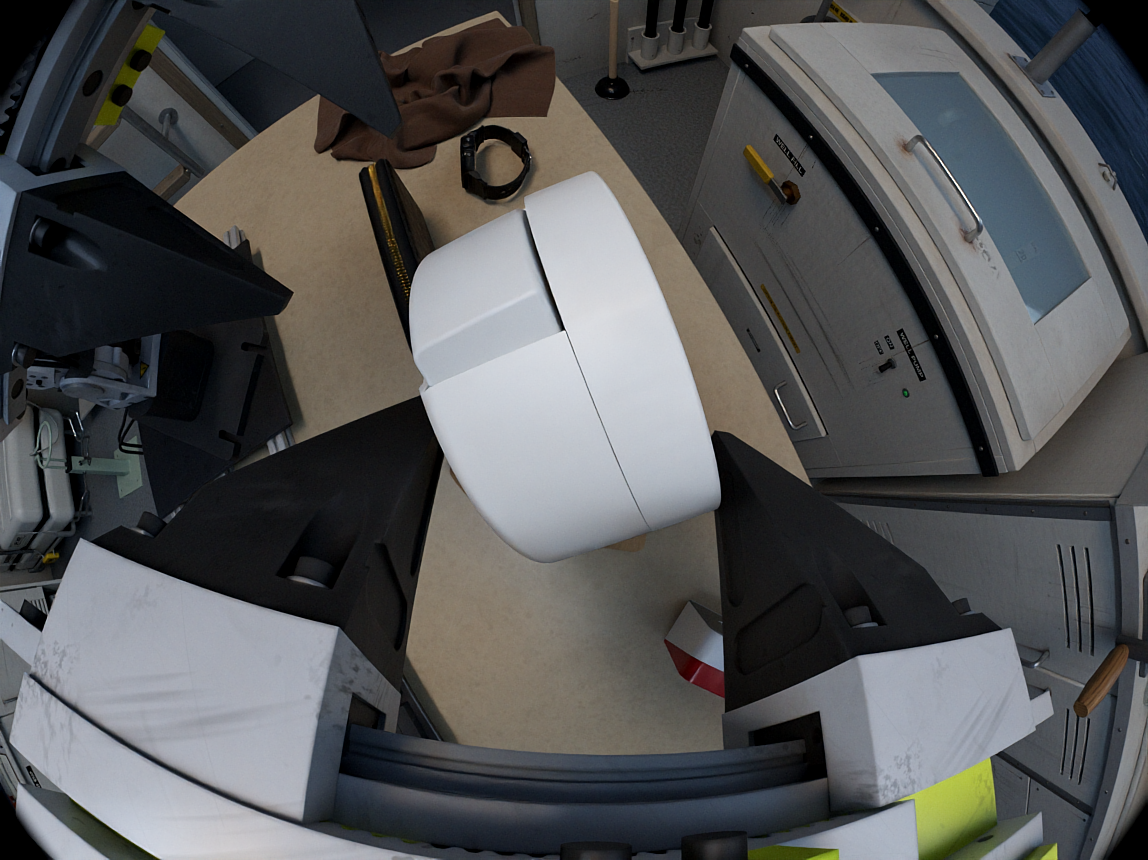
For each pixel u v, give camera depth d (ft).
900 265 1.522
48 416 3.270
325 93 0.181
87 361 0.631
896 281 1.614
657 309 0.210
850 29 1.402
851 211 1.659
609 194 0.228
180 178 2.344
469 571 1.194
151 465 1.178
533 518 0.256
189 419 1.126
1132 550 0.690
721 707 1.134
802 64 1.420
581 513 0.258
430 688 1.171
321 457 0.216
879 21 1.954
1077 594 1.021
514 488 0.242
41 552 3.304
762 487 0.275
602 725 1.144
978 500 1.575
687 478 0.248
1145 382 1.039
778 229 2.294
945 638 0.167
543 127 1.297
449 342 0.217
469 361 0.225
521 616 1.179
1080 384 1.219
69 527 3.945
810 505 0.266
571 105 1.302
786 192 1.946
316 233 1.302
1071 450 1.256
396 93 1.295
